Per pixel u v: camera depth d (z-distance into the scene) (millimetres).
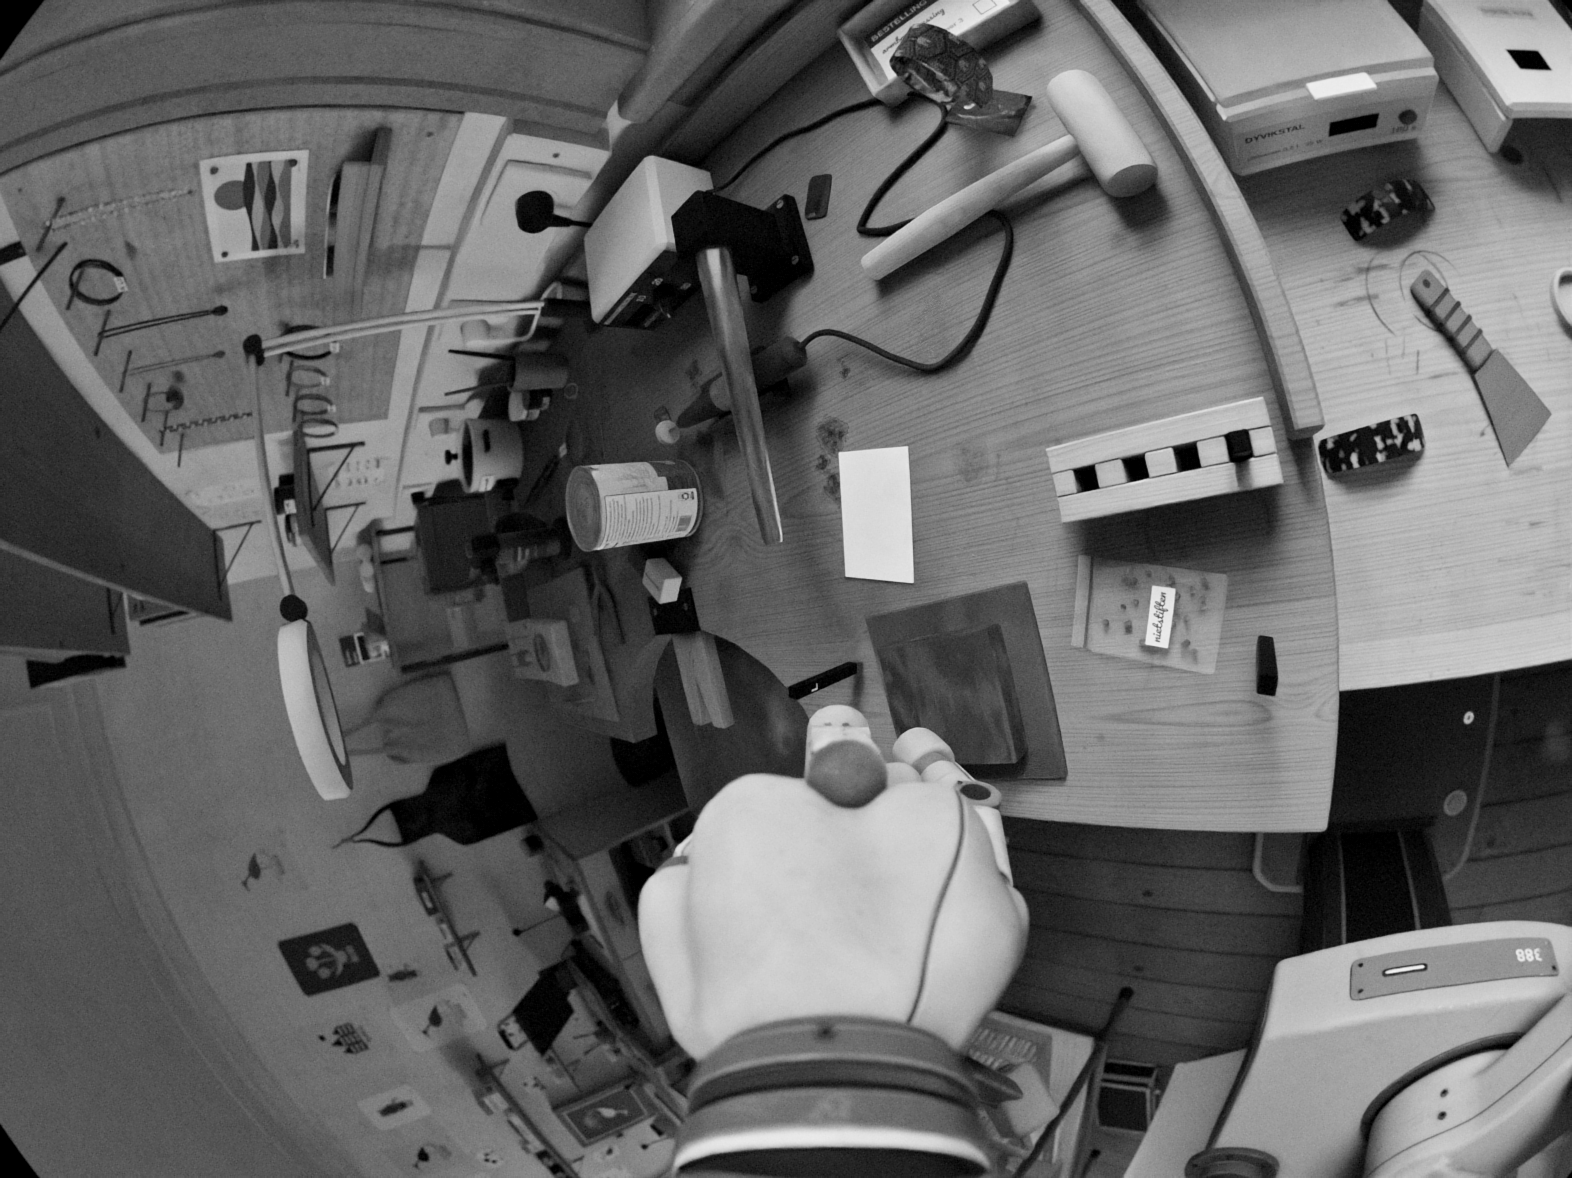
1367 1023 133
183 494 629
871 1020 82
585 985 1827
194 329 307
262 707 1434
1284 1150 146
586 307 555
